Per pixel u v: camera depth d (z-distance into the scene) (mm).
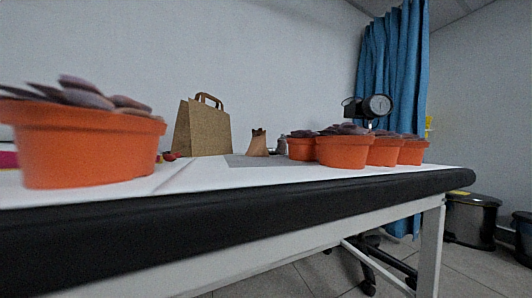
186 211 102
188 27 595
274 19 750
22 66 427
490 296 528
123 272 91
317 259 675
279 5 757
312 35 854
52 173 105
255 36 713
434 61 1164
